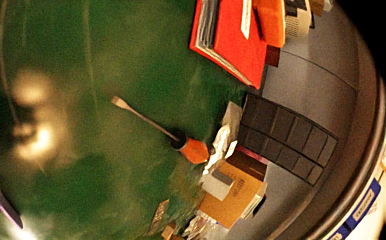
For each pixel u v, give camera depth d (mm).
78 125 68
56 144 62
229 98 209
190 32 89
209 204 379
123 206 130
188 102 132
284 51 357
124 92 80
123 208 132
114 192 112
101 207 108
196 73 120
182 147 120
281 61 387
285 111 209
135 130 101
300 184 473
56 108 55
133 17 56
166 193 188
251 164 322
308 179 198
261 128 259
